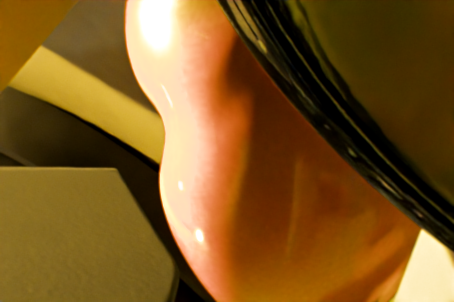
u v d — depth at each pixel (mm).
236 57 158
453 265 109
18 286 87
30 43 256
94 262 93
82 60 307
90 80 314
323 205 160
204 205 163
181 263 332
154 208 332
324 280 166
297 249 162
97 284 89
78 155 331
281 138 158
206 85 160
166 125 168
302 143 158
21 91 344
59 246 95
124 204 106
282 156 158
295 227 160
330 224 161
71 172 112
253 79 158
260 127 158
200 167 162
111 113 324
